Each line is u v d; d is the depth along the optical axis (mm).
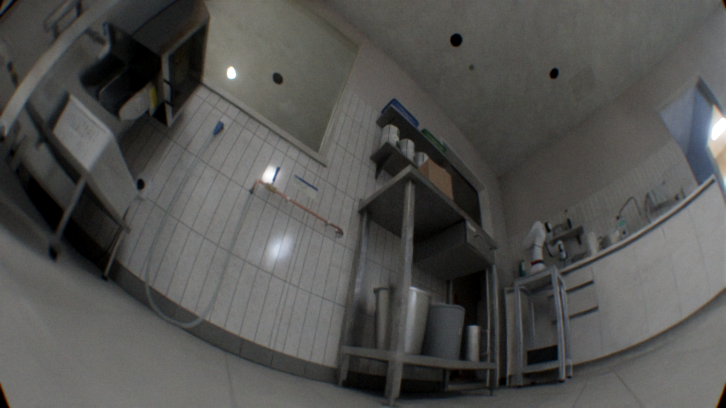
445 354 959
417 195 1147
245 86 3000
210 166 922
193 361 351
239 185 987
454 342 987
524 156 2940
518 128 2645
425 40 2186
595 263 1291
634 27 986
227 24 2281
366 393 840
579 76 1809
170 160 800
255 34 2388
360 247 1214
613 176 1630
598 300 1152
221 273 813
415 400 809
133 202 641
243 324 796
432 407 653
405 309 779
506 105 2469
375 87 1988
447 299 1518
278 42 2457
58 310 81
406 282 827
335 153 1422
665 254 653
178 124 865
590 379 656
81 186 243
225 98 1060
